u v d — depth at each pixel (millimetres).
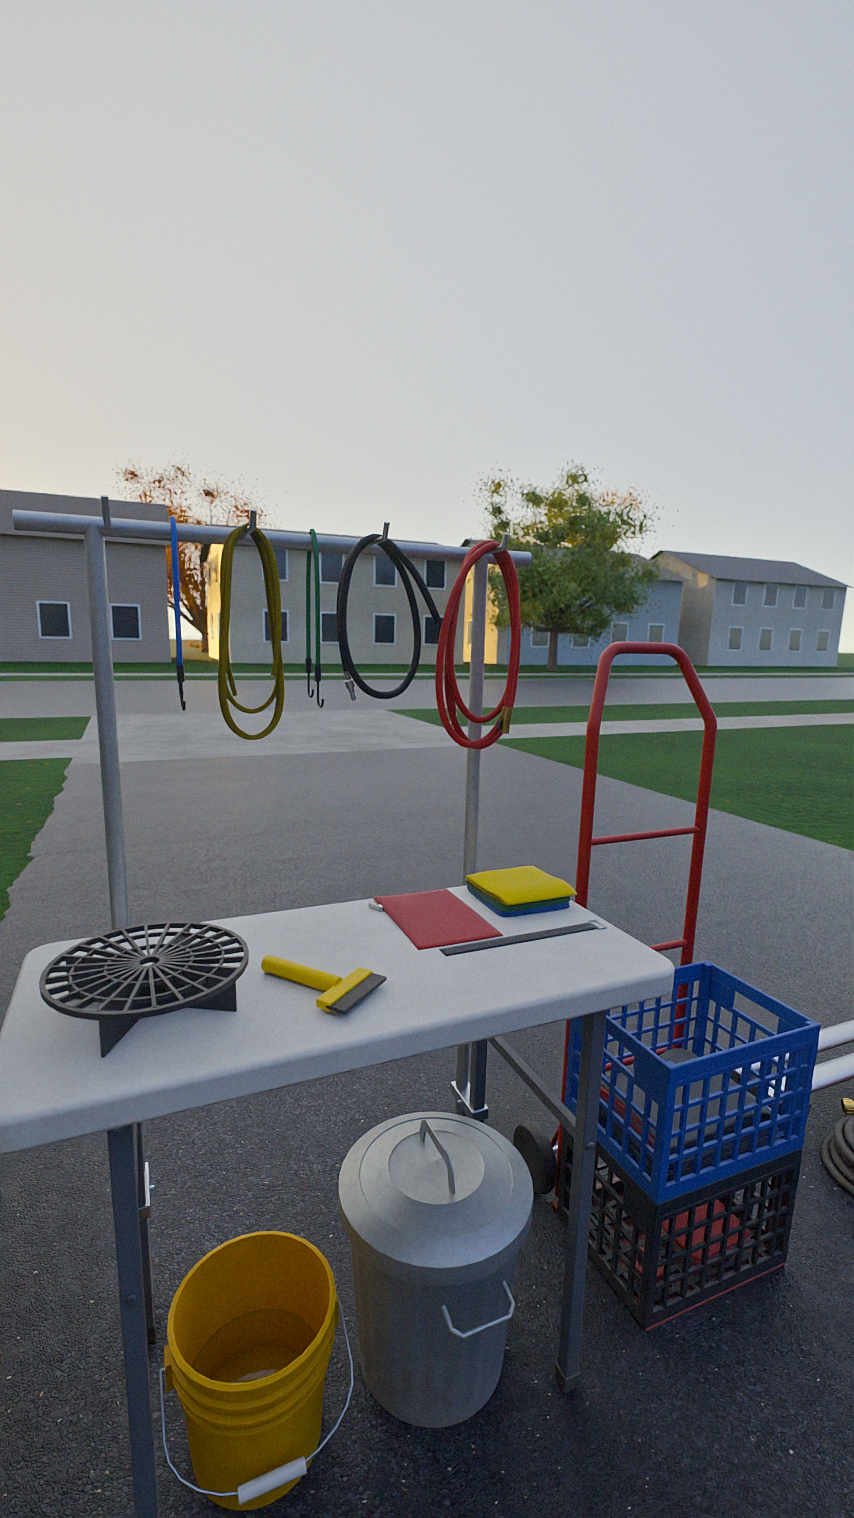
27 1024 811
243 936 1059
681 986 1500
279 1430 925
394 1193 1045
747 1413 1076
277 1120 1701
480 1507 952
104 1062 742
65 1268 1295
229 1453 915
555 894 1182
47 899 3071
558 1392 1100
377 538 1050
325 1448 1017
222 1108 1740
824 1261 1344
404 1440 1029
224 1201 1455
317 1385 959
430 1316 992
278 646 1029
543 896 1172
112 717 1025
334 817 4572
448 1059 1962
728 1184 1214
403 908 1168
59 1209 1427
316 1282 1073
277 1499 957
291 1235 1103
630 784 5852
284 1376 896
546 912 1179
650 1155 1203
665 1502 963
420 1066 1927
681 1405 1085
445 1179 1066
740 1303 1255
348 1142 1632
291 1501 955
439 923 1119
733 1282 1276
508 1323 1208
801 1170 1576
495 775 6118
